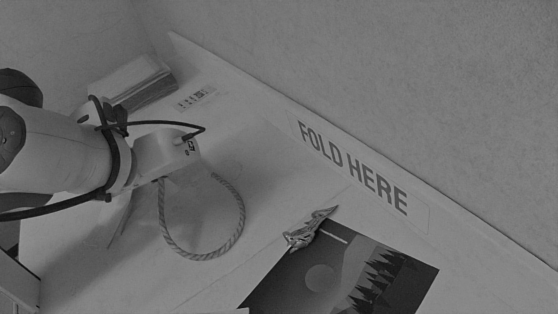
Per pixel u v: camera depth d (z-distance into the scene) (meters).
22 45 1.582
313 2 0.408
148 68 1.023
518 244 0.322
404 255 0.456
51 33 1.649
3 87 0.327
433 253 0.445
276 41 0.560
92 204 0.740
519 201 0.294
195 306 0.484
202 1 0.758
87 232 0.672
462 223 0.364
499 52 0.233
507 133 0.268
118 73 1.086
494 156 0.296
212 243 0.567
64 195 0.802
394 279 0.435
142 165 0.445
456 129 0.324
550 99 0.214
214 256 0.535
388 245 0.476
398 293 0.419
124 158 0.403
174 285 0.522
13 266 0.536
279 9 0.489
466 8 0.237
